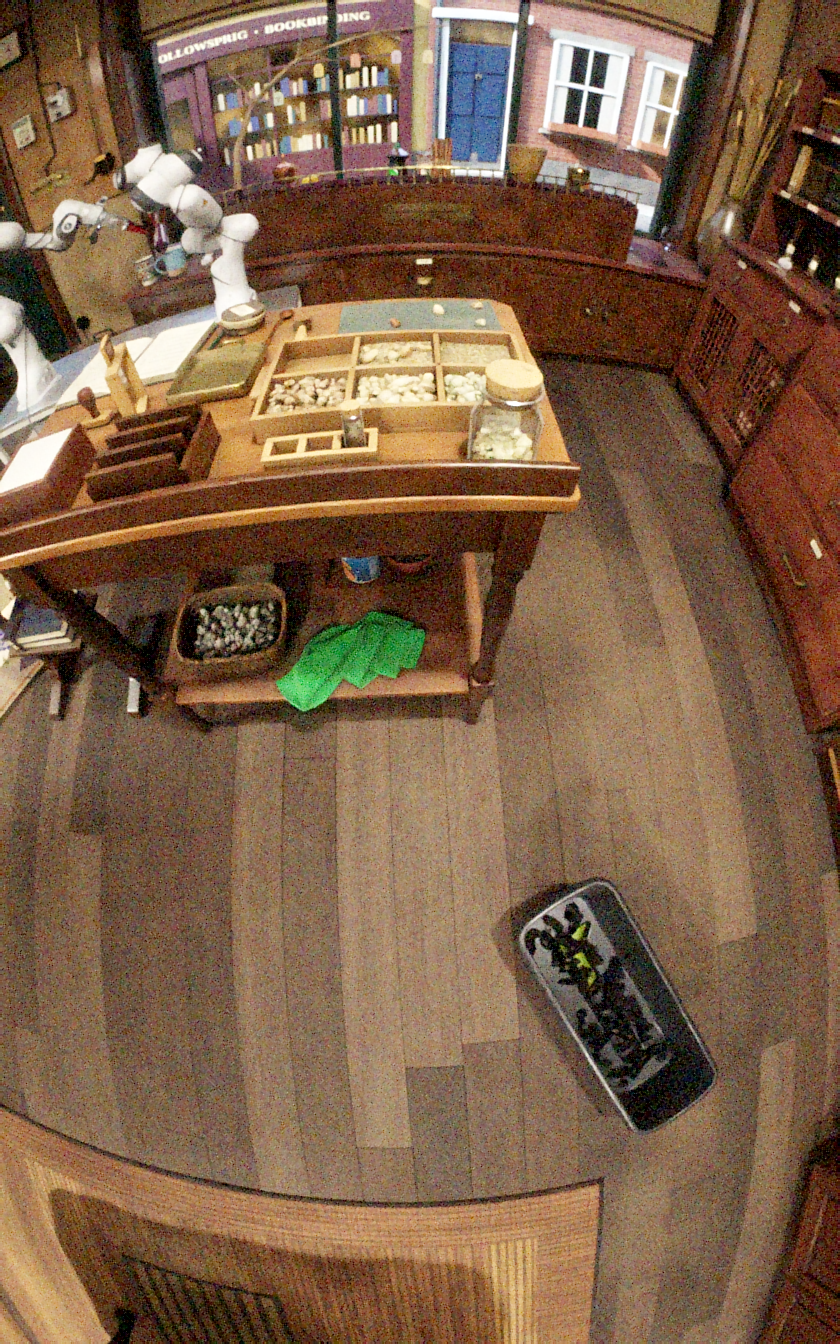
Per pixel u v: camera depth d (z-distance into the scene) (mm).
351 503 422
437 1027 870
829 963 898
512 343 495
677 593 1318
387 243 1248
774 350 1087
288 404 444
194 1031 823
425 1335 438
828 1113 704
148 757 1073
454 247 1266
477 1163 730
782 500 1147
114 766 1057
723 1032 849
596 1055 789
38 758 1047
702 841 1041
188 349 531
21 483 368
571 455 1532
